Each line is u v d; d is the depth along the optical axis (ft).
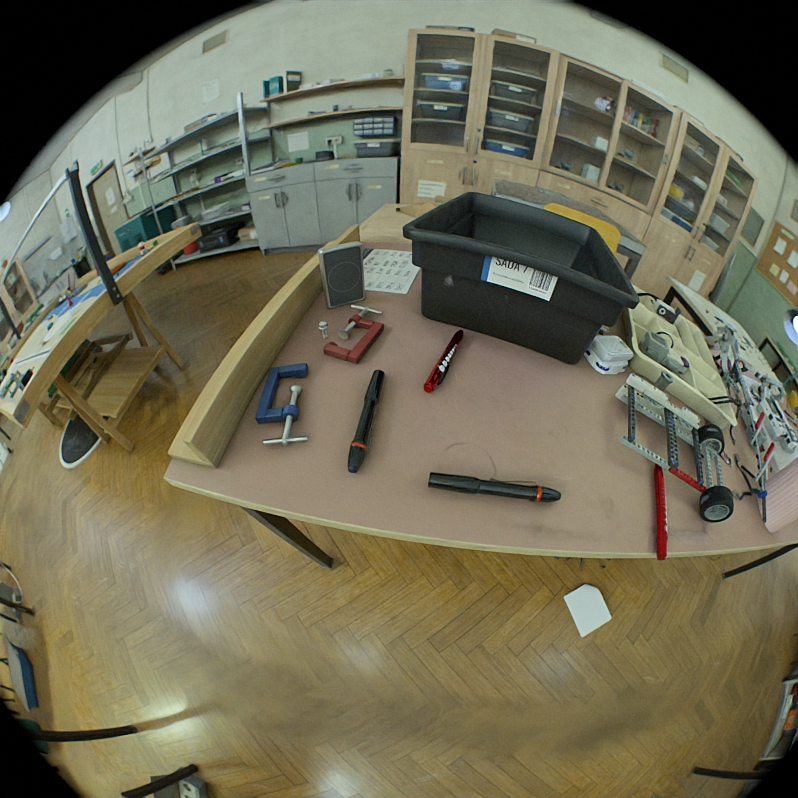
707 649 2.185
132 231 5.188
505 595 2.878
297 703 2.145
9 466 2.775
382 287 1.564
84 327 1.665
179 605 2.499
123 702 1.503
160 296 6.346
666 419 1.050
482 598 2.862
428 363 1.232
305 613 2.683
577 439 1.068
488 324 1.296
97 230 5.401
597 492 0.951
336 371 1.187
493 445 1.033
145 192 4.969
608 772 1.485
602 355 1.233
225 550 2.938
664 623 2.548
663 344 1.223
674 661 2.223
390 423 1.060
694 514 0.903
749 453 1.120
